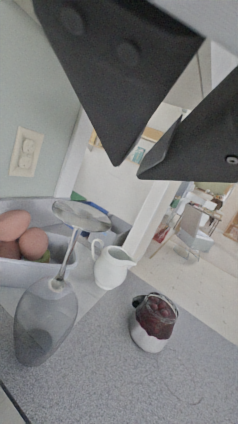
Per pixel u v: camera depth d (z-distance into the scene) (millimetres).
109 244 2268
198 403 302
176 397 297
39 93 417
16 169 453
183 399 298
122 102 51
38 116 441
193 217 3112
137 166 2613
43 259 407
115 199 2823
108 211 2854
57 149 533
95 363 296
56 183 595
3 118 382
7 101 373
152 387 297
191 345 403
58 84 443
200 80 314
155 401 281
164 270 2646
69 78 53
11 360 258
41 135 464
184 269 2925
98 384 272
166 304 373
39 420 217
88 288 437
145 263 2618
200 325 472
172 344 386
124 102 51
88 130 578
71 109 507
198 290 2507
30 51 364
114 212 2851
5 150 416
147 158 107
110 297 440
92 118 69
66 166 575
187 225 3271
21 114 407
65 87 461
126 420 248
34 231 396
